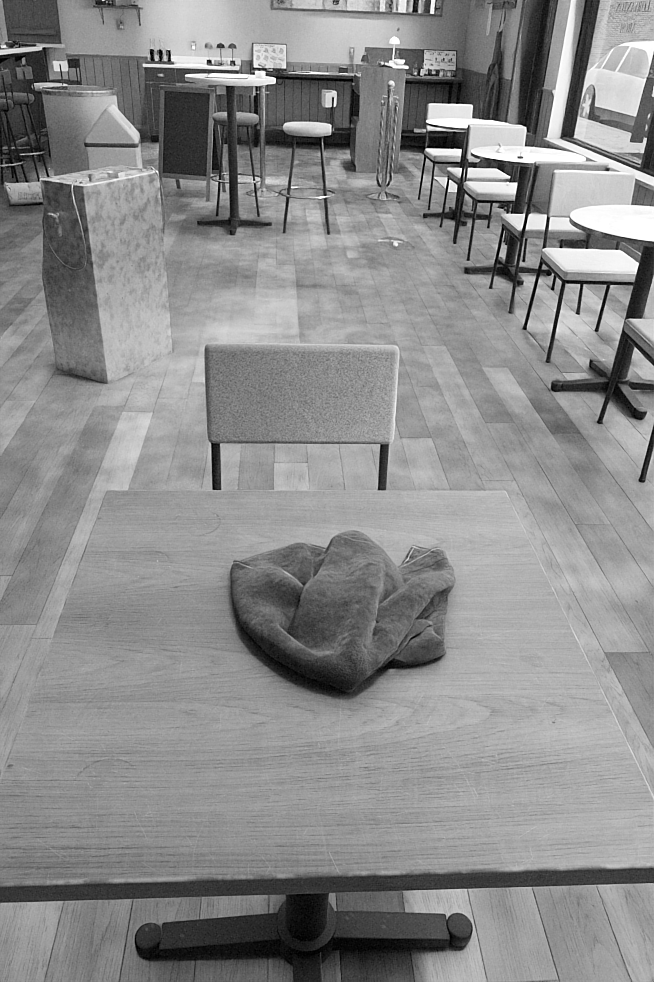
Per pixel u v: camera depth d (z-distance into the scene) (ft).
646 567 7.597
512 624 3.133
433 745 2.590
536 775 2.500
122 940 4.358
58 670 2.827
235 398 5.213
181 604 3.170
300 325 13.347
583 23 20.814
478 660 2.947
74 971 4.208
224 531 3.634
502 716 2.710
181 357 11.898
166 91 21.599
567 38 21.130
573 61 21.440
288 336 12.858
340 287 15.367
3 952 4.280
